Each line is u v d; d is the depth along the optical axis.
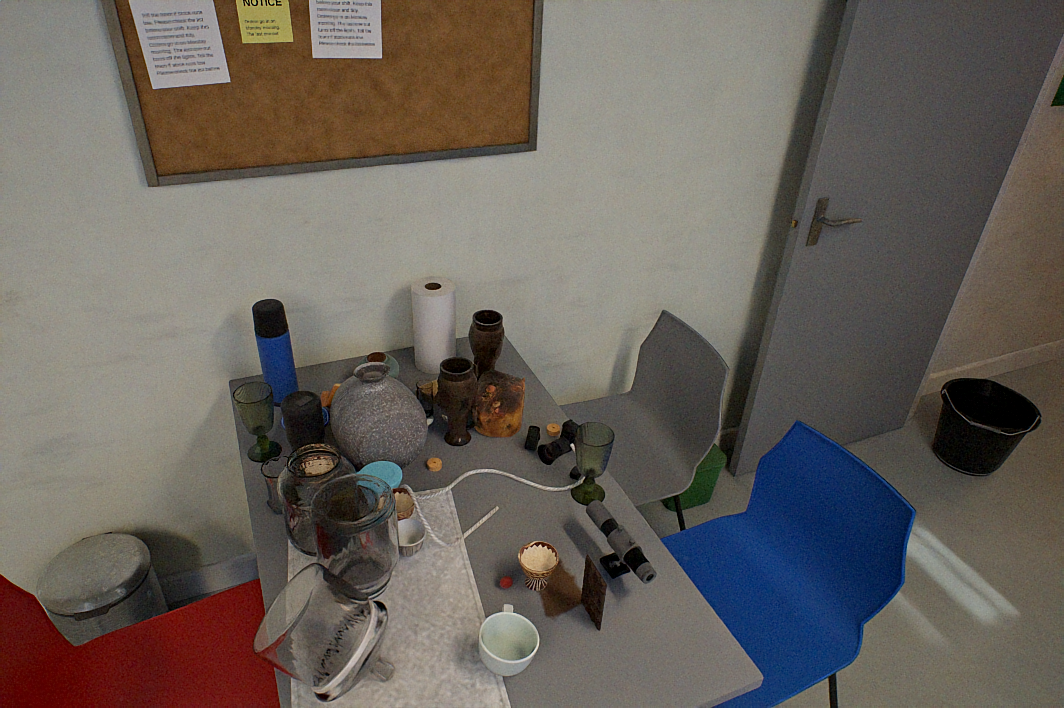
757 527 1.838
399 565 1.389
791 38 2.020
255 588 1.647
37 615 1.393
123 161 1.531
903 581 1.498
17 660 1.288
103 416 1.805
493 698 1.172
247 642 1.554
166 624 1.568
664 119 1.995
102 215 1.568
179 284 1.710
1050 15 2.132
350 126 1.660
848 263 2.350
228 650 1.538
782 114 2.144
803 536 1.749
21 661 1.301
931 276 2.559
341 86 1.608
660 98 1.956
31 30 1.358
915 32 1.969
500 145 1.823
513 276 2.067
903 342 2.701
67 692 1.399
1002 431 2.604
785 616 1.672
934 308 2.666
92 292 1.642
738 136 2.123
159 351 1.775
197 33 1.450
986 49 2.103
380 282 1.913
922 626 2.208
